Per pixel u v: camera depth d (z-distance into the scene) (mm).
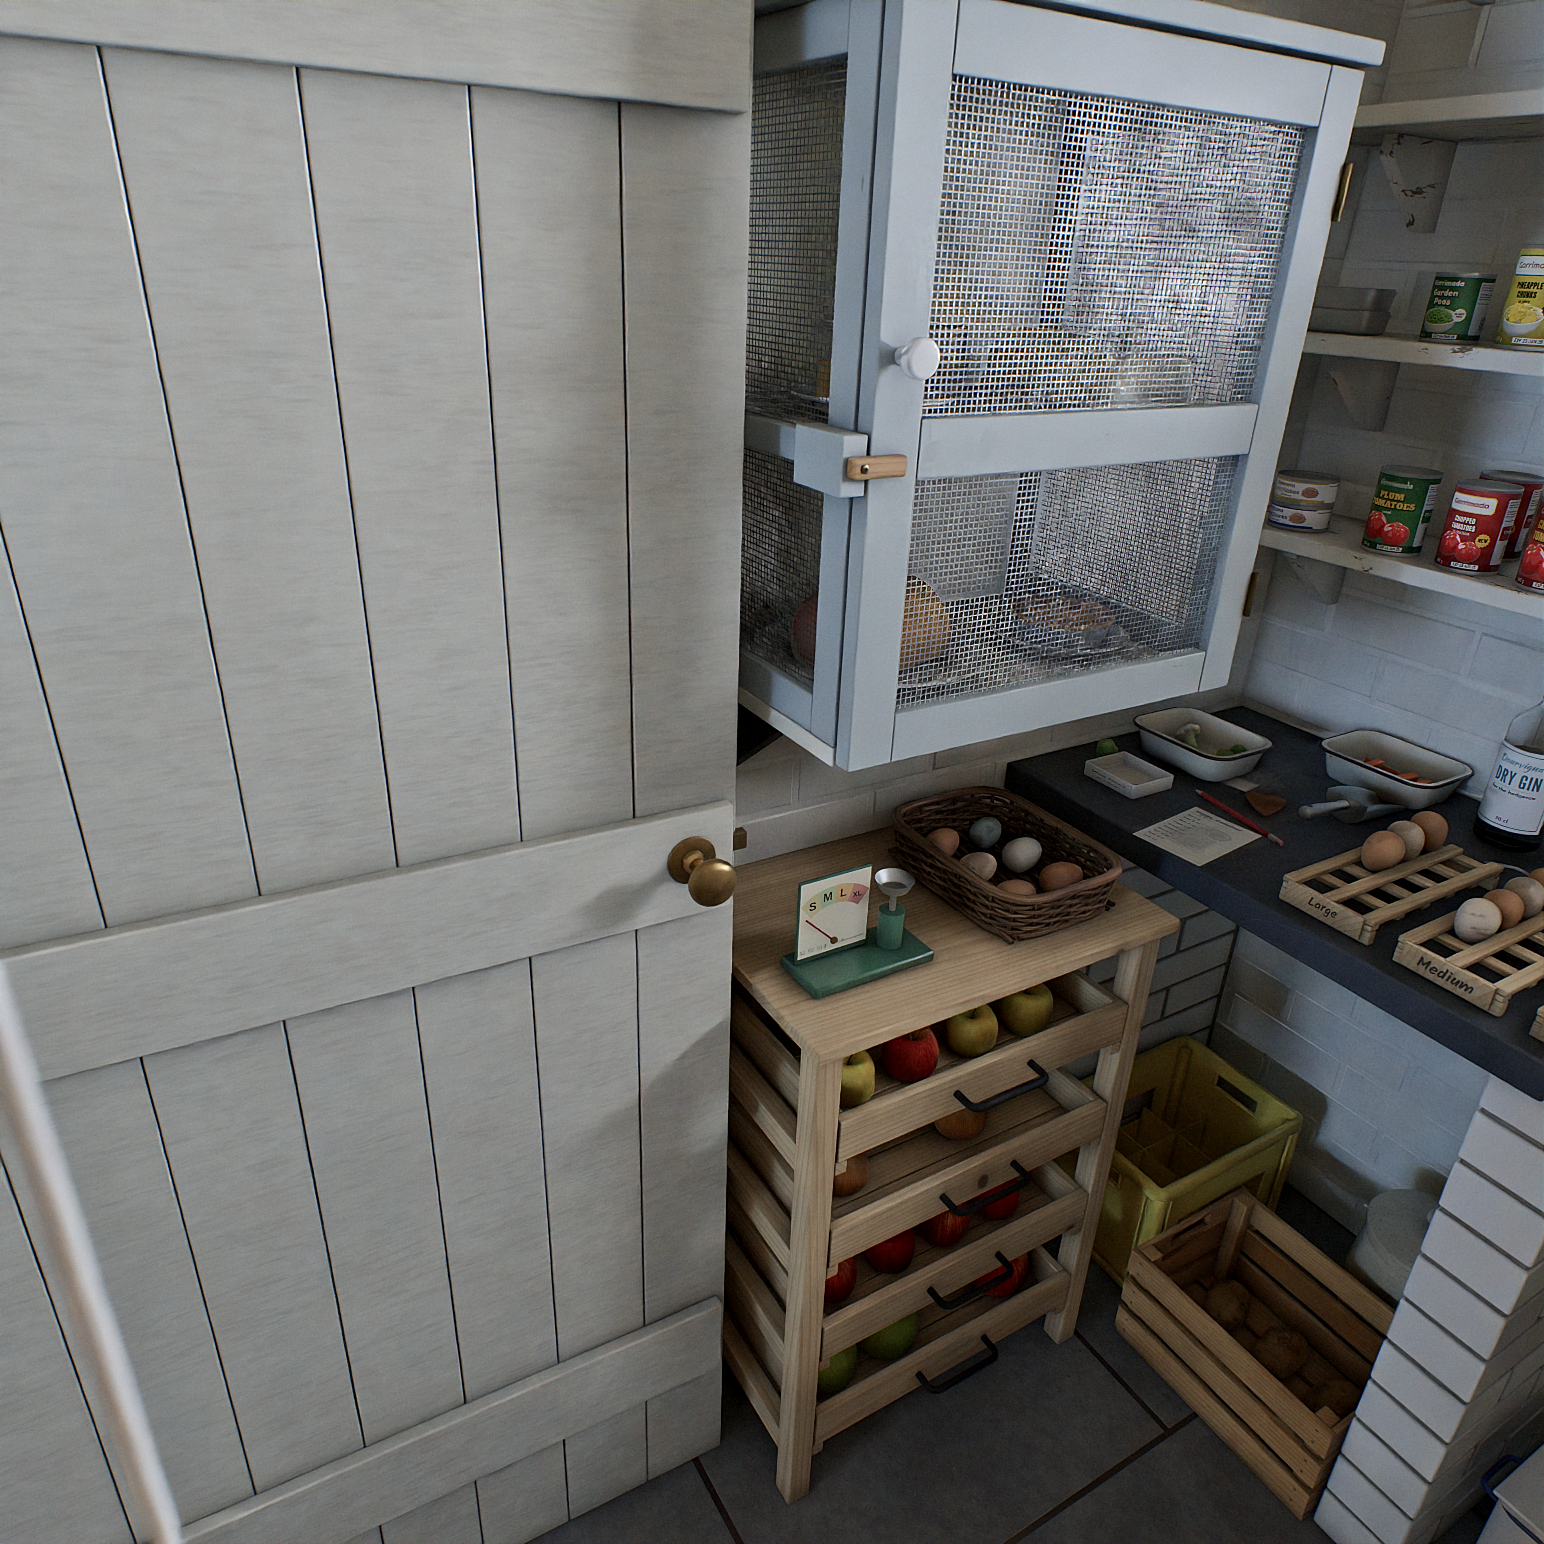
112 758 835
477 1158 1159
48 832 834
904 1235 1524
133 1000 897
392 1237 1145
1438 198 1529
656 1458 1519
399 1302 1184
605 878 1076
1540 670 1543
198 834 888
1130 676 1187
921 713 1048
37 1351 999
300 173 749
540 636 964
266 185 742
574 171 831
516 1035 1121
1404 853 1395
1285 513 1621
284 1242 1082
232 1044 974
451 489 879
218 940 912
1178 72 917
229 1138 1009
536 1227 1239
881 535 942
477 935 1031
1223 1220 1820
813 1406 1451
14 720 794
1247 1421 1564
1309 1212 2031
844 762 1029
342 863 958
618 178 849
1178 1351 1658
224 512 807
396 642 905
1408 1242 1652
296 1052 1008
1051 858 1540
